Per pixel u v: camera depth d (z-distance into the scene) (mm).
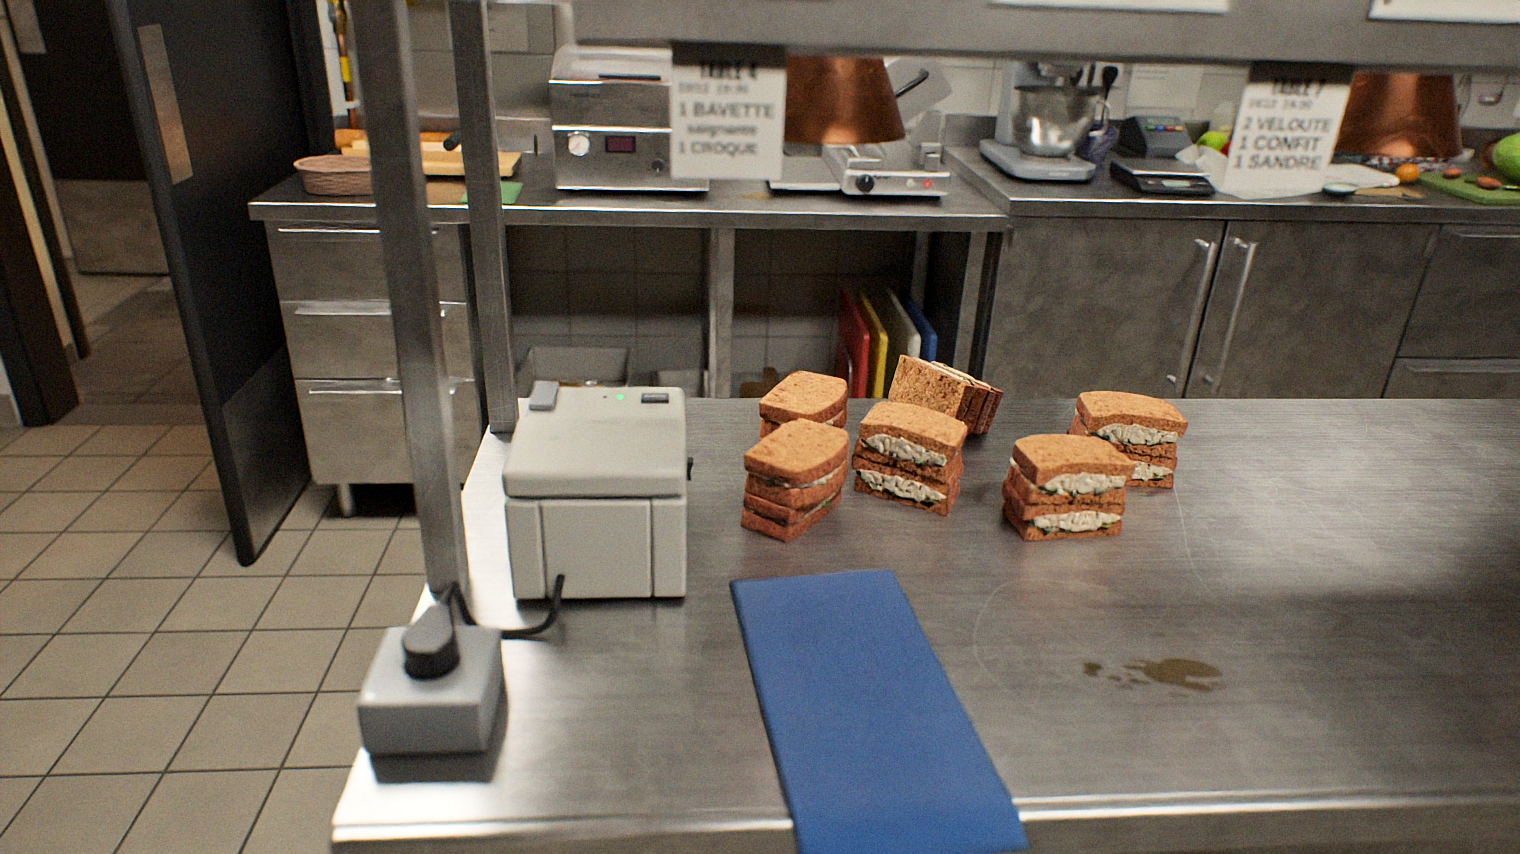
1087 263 2346
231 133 2248
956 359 2467
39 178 3212
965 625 810
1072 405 1216
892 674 746
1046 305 2386
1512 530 981
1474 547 949
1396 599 866
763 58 647
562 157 2243
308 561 2397
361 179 2183
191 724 1896
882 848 609
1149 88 2792
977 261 2356
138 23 1860
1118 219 2303
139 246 4194
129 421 3032
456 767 653
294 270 2231
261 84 2410
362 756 659
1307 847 743
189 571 2342
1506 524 991
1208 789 659
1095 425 1008
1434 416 1226
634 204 2226
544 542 787
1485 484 1067
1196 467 1079
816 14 620
